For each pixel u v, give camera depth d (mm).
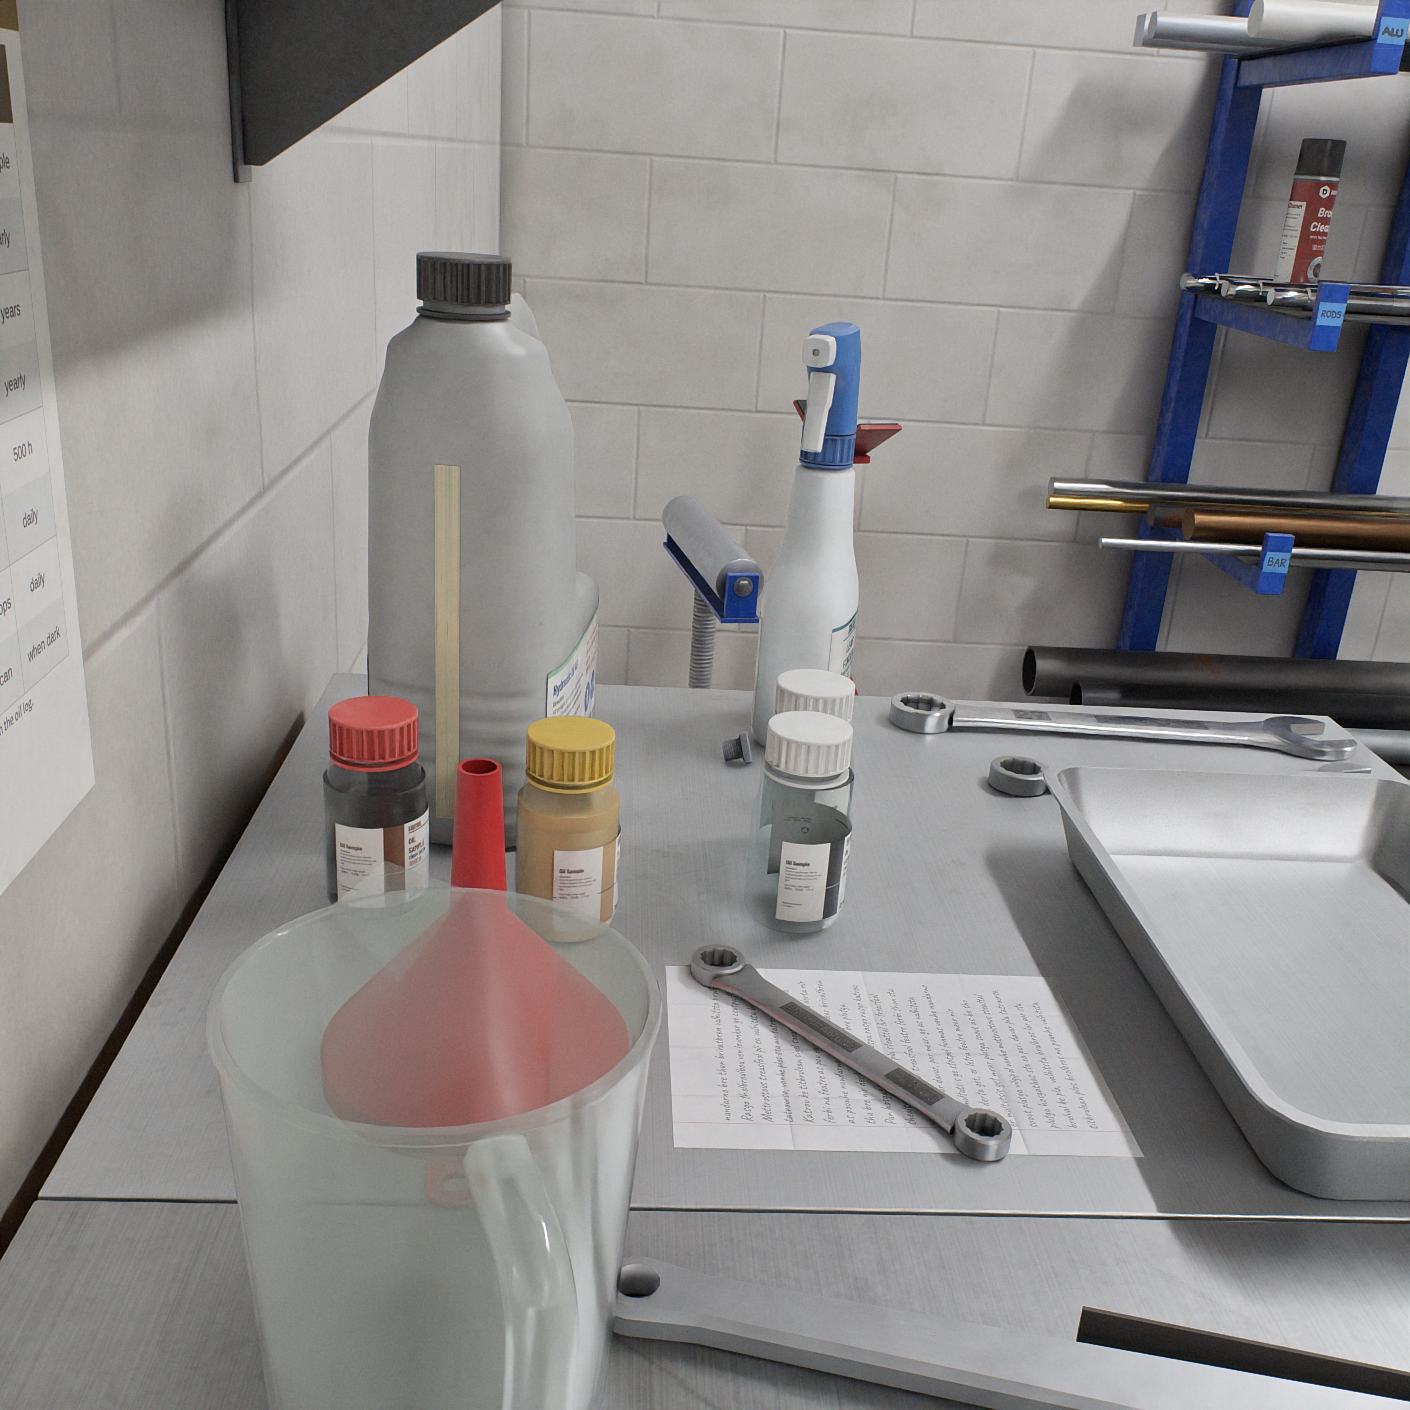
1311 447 2513
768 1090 558
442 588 680
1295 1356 424
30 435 490
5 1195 502
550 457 674
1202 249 2309
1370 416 2424
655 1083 558
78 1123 514
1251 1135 534
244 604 796
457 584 678
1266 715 1002
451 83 1613
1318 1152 499
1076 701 2427
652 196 2303
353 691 930
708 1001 614
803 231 2335
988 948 673
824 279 2365
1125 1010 630
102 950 590
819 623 845
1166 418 2430
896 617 2591
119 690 597
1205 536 2164
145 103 599
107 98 555
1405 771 2290
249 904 666
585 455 2453
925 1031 604
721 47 2228
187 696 695
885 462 2484
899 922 691
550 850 630
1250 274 2397
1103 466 2506
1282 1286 476
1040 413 2466
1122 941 688
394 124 1235
